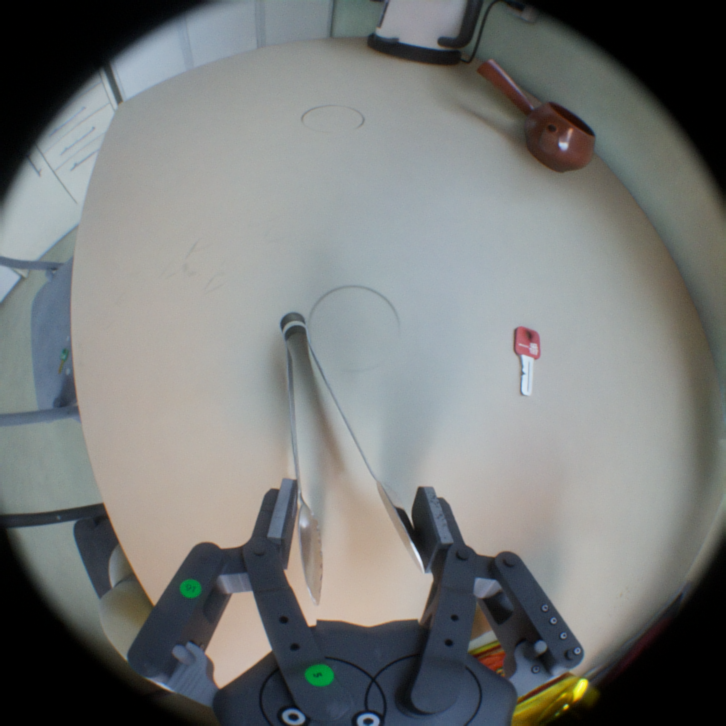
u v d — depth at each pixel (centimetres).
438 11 20.5
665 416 20.0
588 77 21.0
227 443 15.9
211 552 7.9
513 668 5.1
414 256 20.2
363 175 21.9
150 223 19.0
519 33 23.7
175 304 17.6
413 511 13.6
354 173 21.9
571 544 16.2
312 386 17.3
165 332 17.1
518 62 30.5
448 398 18.0
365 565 15.0
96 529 31.6
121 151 21.3
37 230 69.4
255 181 20.8
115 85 45.1
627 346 21.0
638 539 16.6
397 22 24.6
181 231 19.0
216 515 14.8
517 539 16.1
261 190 20.6
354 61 29.4
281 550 9.6
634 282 23.5
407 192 21.9
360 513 15.8
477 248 21.1
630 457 18.4
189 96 24.7
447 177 23.0
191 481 15.1
